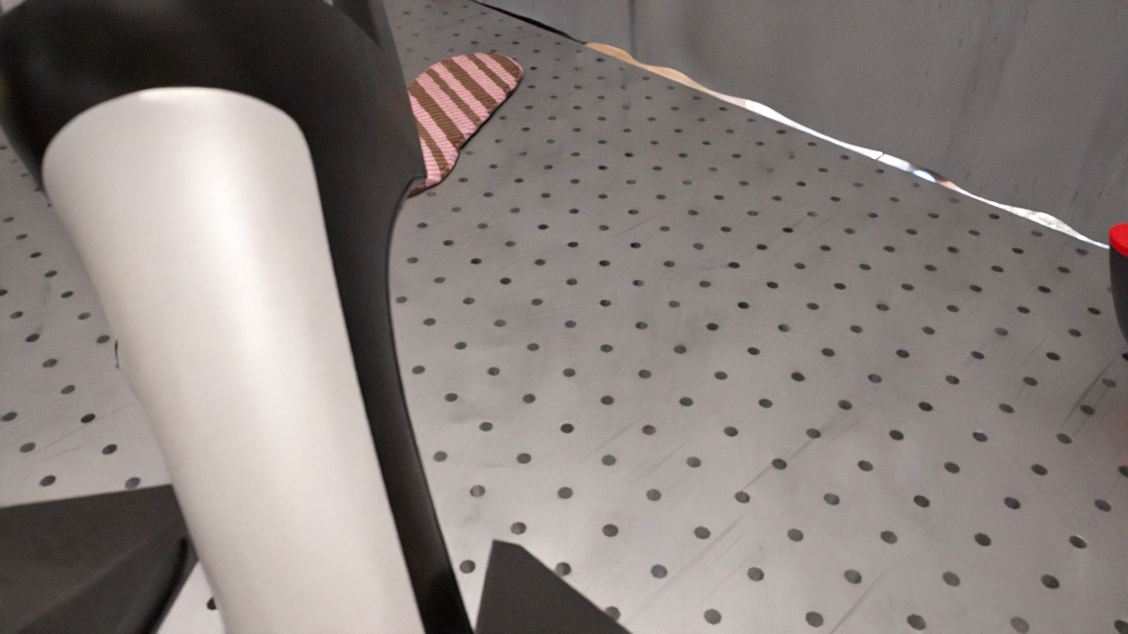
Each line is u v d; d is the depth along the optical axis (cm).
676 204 50.9
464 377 39.1
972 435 36.1
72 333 41.8
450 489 34.0
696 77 64.4
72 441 36.2
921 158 54.0
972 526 32.4
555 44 70.9
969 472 34.5
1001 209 50.2
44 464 35.2
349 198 10.5
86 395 38.4
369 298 10.5
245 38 9.1
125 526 9.5
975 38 48.2
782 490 33.9
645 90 63.6
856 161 54.9
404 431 10.5
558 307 43.2
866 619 29.4
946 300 43.4
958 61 49.5
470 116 59.3
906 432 36.3
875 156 100.3
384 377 10.3
